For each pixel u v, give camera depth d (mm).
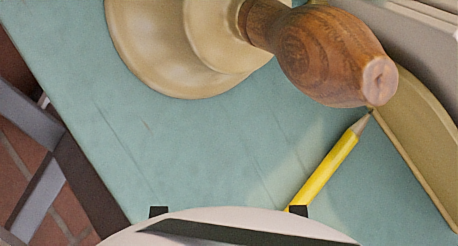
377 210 464
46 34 389
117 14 390
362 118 443
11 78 1128
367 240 466
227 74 366
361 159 455
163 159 419
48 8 387
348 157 452
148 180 419
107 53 400
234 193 435
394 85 266
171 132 418
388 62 264
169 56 385
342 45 271
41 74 392
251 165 435
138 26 386
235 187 434
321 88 278
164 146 418
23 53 388
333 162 440
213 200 432
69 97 398
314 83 280
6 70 1124
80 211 1196
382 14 368
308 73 280
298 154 442
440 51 341
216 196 432
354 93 267
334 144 448
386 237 470
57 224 1189
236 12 341
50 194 964
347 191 456
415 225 474
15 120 935
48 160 962
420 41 352
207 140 424
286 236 149
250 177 436
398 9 354
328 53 273
